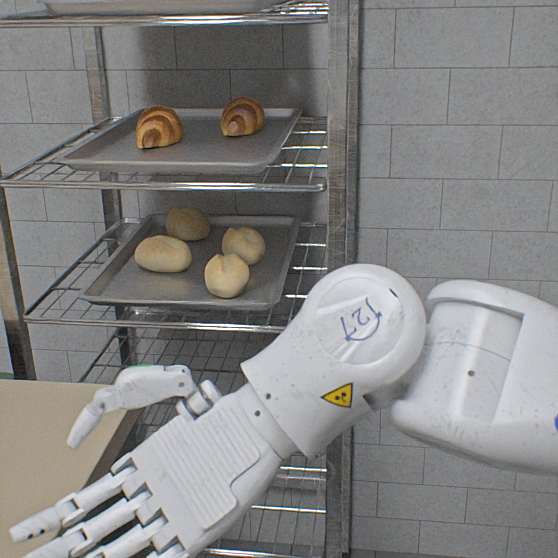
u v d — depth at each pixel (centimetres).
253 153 108.2
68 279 157.6
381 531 172.8
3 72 141.9
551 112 131.7
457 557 172.8
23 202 152.0
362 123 136.8
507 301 42.9
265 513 175.2
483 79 131.1
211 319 150.2
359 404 45.3
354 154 134.1
